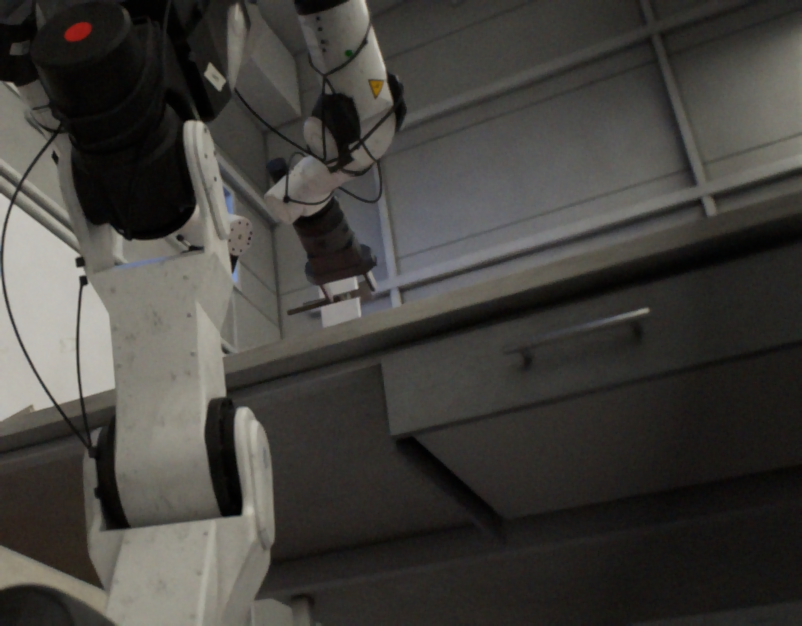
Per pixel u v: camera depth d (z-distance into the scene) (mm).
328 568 2326
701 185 8075
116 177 1319
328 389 1658
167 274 1339
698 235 1365
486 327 1489
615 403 1450
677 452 1581
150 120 1289
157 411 1287
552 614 2794
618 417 1485
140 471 1263
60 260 2930
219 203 1365
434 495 2068
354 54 1586
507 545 2146
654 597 2668
